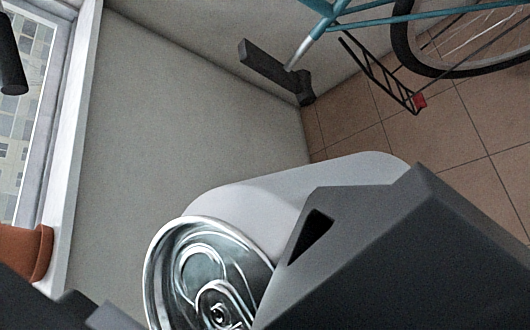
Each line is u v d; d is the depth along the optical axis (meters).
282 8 1.094
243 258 0.074
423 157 1.179
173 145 0.977
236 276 0.076
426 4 1.163
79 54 0.822
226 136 1.175
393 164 0.166
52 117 0.855
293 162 1.443
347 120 1.458
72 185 0.618
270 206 0.077
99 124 0.826
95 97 0.848
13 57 0.409
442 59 1.210
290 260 0.051
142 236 0.792
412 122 1.239
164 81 1.055
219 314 0.079
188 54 1.201
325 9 0.679
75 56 0.857
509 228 0.954
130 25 1.042
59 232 0.573
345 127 1.458
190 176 0.978
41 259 0.560
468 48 1.152
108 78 0.901
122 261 0.734
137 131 0.902
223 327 0.081
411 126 1.238
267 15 1.113
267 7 1.082
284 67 0.847
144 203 0.831
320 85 1.534
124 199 0.796
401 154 1.242
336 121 1.502
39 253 0.558
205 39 1.175
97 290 0.674
